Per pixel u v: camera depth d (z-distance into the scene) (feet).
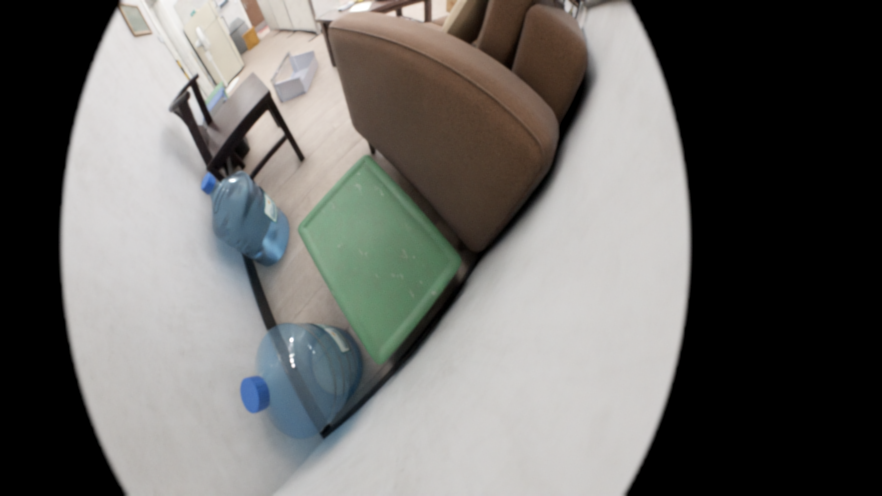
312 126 3.737
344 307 1.784
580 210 0.317
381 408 1.139
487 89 0.791
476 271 1.828
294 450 1.310
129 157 0.573
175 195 1.463
